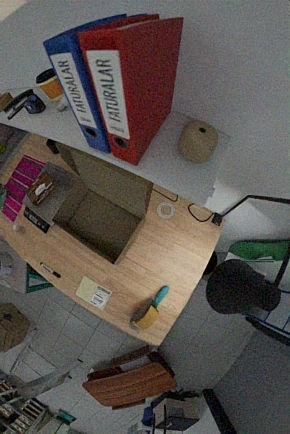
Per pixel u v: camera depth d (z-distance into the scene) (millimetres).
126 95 157
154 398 1178
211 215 778
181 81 271
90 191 825
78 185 716
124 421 1025
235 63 167
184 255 750
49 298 1505
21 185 851
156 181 325
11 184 857
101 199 814
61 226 677
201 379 1239
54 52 104
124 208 779
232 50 144
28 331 1388
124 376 1013
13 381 577
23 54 250
